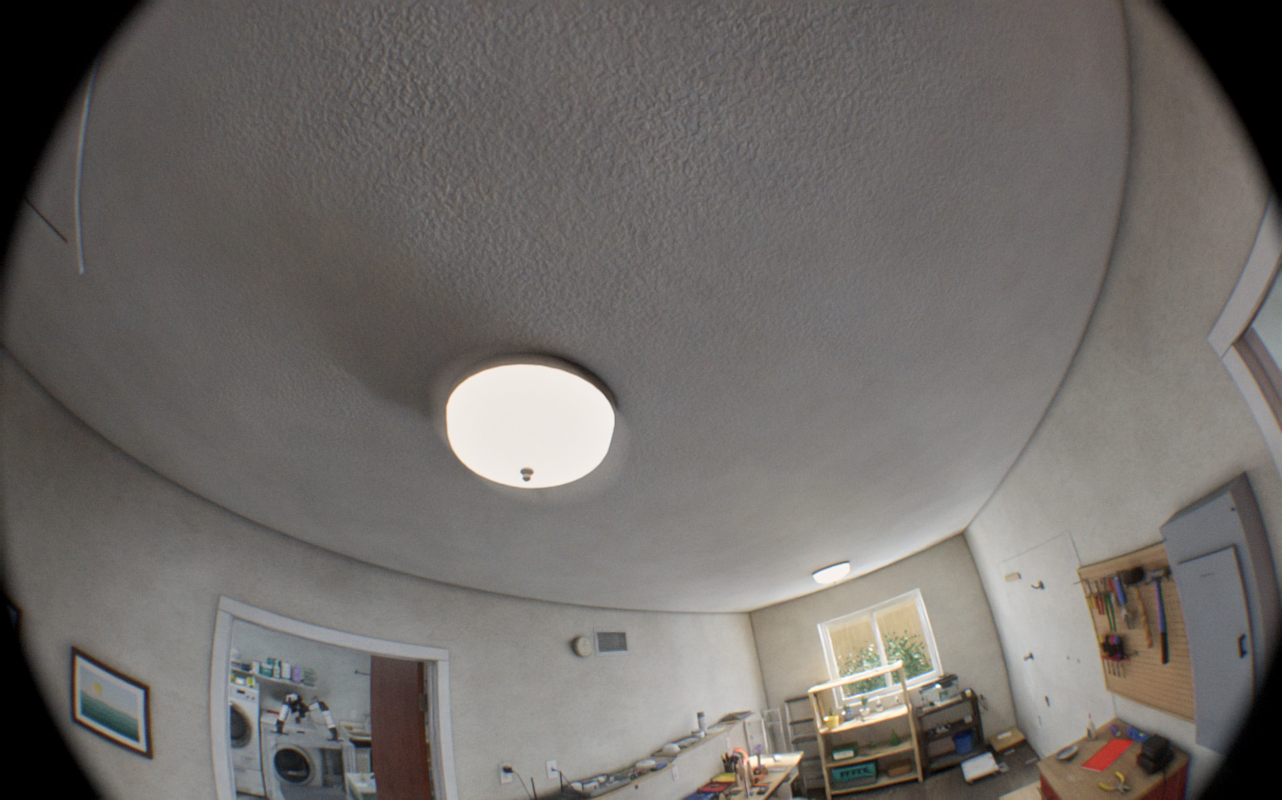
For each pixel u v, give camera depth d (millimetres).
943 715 2217
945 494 1506
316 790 1390
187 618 471
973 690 2155
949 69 197
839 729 2552
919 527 2031
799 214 378
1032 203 320
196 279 243
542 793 1212
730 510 1099
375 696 1449
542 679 1662
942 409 799
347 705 2874
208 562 641
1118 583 516
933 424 858
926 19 153
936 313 523
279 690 2225
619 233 383
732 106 272
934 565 3060
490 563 1291
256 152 176
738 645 3543
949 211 360
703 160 321
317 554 1071
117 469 363
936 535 2592
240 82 101
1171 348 250
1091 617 705
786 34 204
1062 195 290
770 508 1141
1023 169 278
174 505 579
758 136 300
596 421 551
